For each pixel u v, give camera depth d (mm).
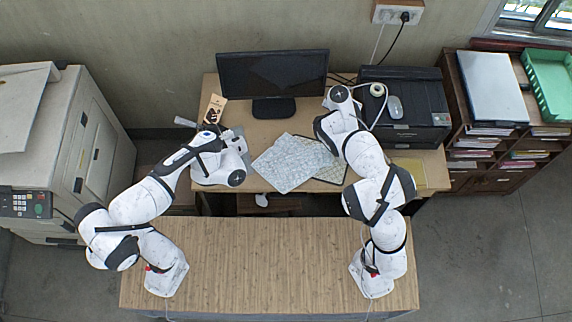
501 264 2252
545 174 2518
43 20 1615
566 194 2451
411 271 1695
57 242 2040
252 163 1703
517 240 2316
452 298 2170
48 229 1896
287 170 1679
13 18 1582
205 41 1798
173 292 1643
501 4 1543
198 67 1964
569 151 2600
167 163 1159
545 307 2122
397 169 1142
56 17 1607
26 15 1576
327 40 1797
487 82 1642
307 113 1827
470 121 1608
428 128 1583
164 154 2571
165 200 1136
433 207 2419
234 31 1744
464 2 1557
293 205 1939
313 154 1702
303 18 1675
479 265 2253
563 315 2093
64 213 1732
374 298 1646
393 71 1667
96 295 2164
